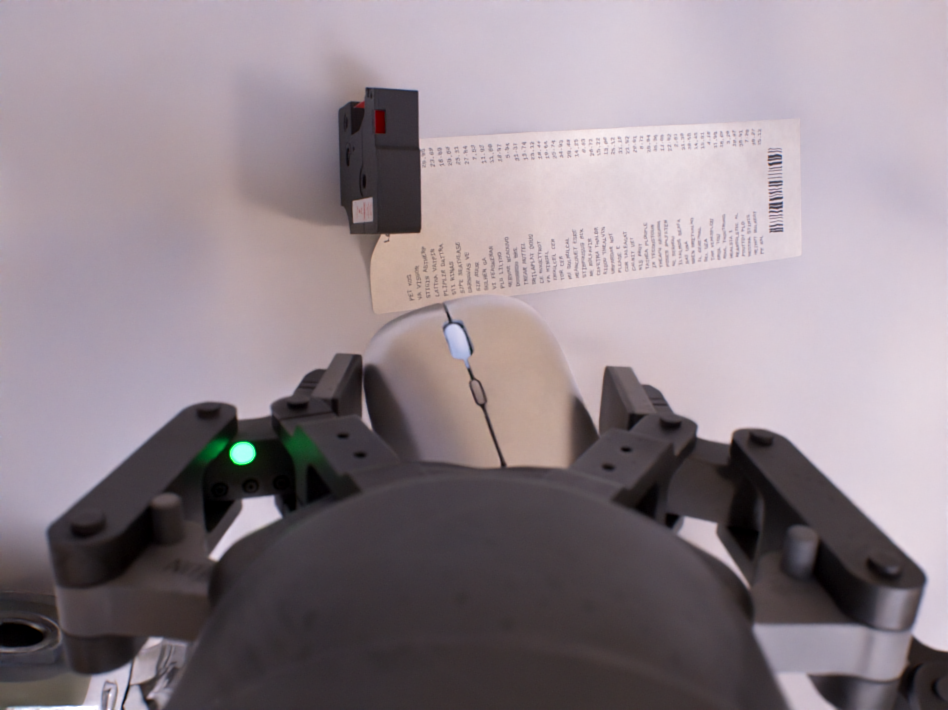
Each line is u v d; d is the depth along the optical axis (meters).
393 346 0.214
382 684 0.057
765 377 0.413
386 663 0.059
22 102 0.271
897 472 0.461
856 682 0.119
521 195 0.344
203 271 0.301
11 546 0.289
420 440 0.197
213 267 0.302
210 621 0.087
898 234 0.435
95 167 0.282
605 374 0.211
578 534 0.078
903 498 0.466
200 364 0.305
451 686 0.056
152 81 0.285
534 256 0.350
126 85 0.282
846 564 0.119
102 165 0.283
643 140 0.365
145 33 0.282
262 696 0.060
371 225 0.274
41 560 0.293
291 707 0.057
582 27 0.346
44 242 0.279
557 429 0.198
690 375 0.394
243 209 0.303
